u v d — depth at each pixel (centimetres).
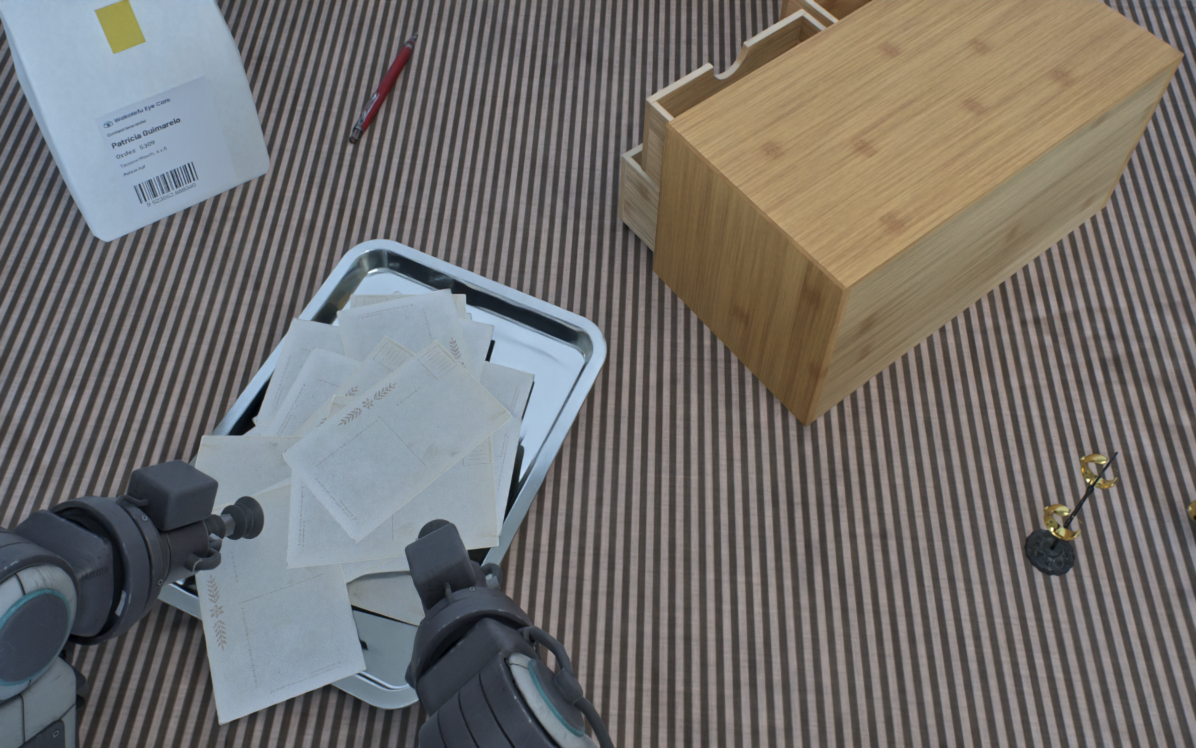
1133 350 88.7
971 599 76.9
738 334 86.2
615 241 94.5
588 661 74.0
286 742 71.0
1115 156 90.5
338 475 79.5
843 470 82.3
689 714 72.2
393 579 76.5
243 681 71.2
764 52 88.9
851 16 88.0
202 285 91.2
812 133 80.8
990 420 85.0
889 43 86.3
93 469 81.7
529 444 83.1
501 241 94.3
